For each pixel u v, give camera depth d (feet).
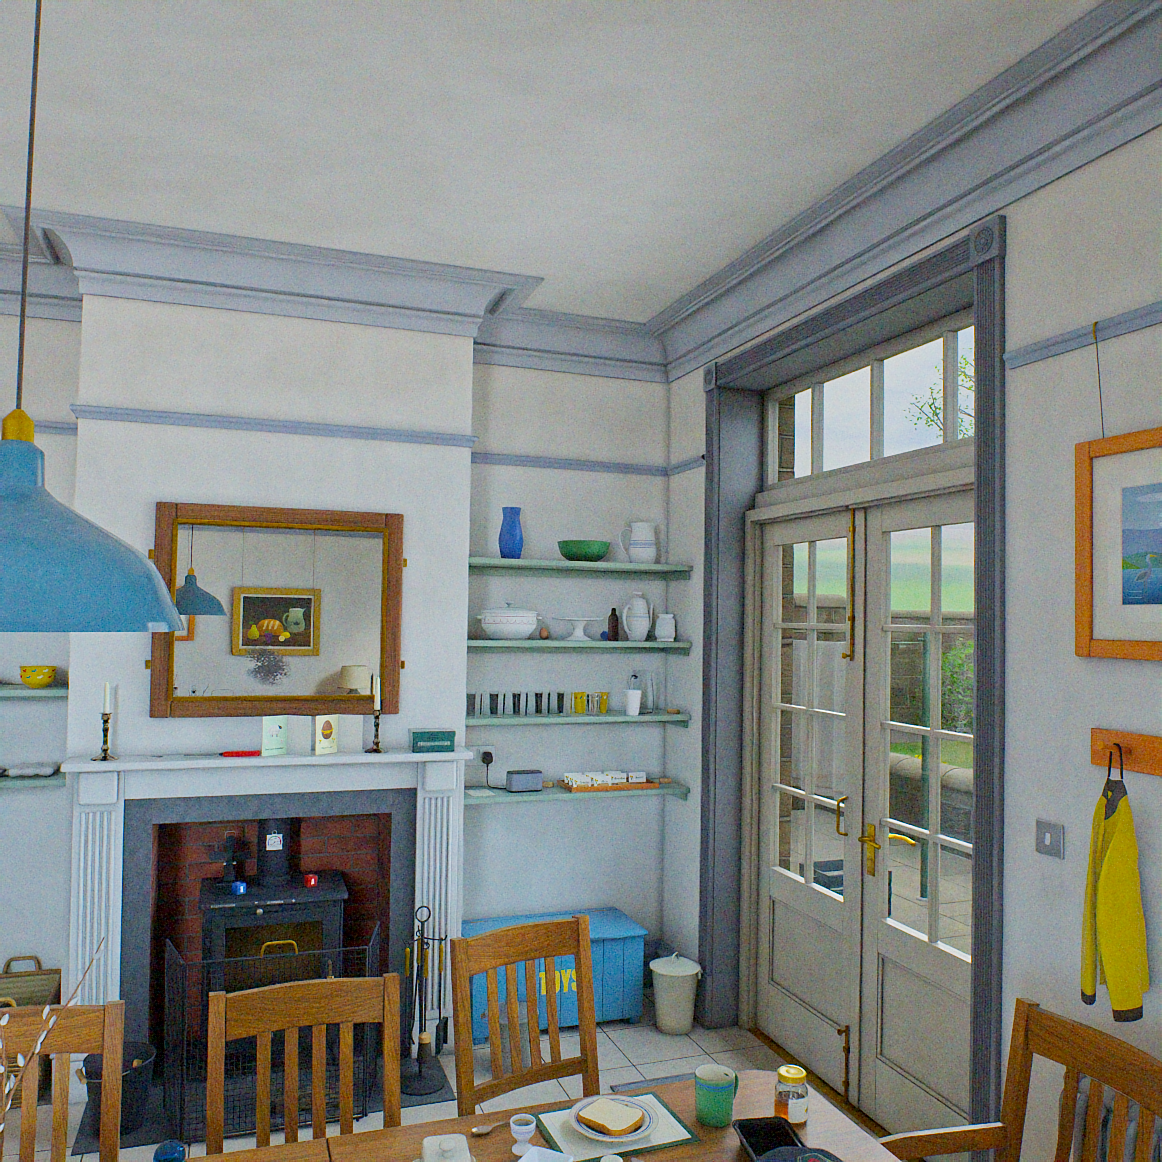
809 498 12.581
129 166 9.781
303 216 10.998
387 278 12.732
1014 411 8.678
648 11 7.149
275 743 12.056
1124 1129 6.113
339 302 12.651
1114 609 7.557
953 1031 10.091
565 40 7.535
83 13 7.234
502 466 14.816
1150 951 7.214
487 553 14.702
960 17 7.129
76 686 11.576
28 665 12.557
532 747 14.866
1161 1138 6.711
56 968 12.571
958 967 9.994
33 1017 6.513
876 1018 11.243
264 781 12.196
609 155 9.431
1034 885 8.303
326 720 12.255
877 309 10.509
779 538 13.597
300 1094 10.882
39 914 12.521
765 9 7.096
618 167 9.682
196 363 12.130
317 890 12.531
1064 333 8.057
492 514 14.744
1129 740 7.383
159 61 7.880
